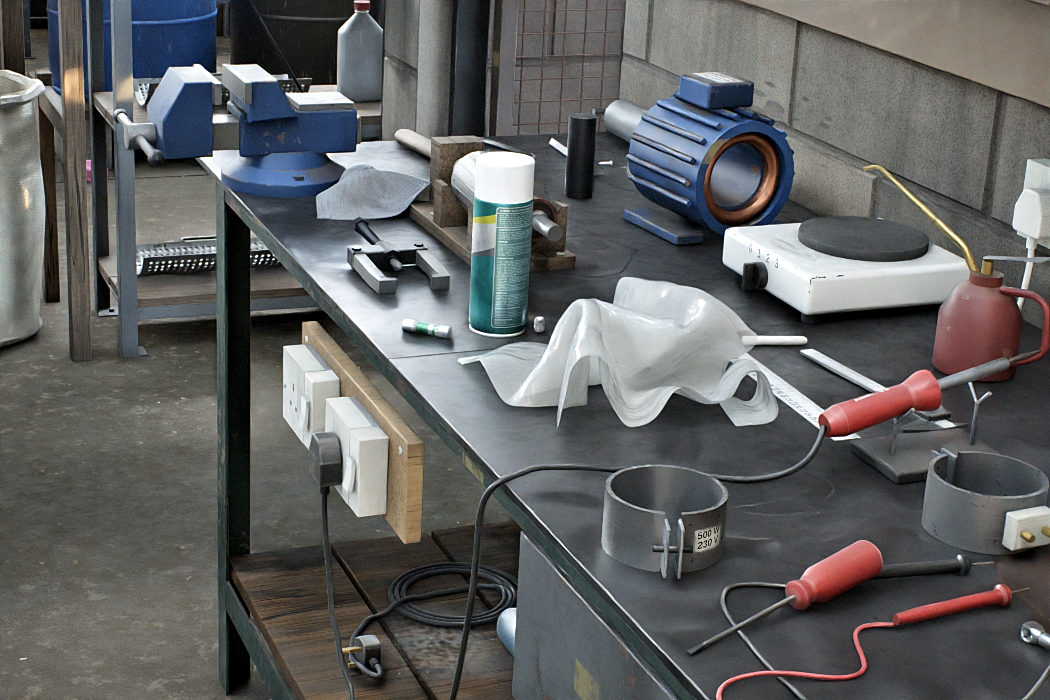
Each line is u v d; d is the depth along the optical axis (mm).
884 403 1623
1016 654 1342
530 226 1918
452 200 2257
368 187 2386
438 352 1887
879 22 2316
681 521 1420
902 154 2323
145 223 5319
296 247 2210
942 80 2232
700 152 2261
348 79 4411
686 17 2832
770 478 1608
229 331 2729
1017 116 2104
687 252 2275
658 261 2232
